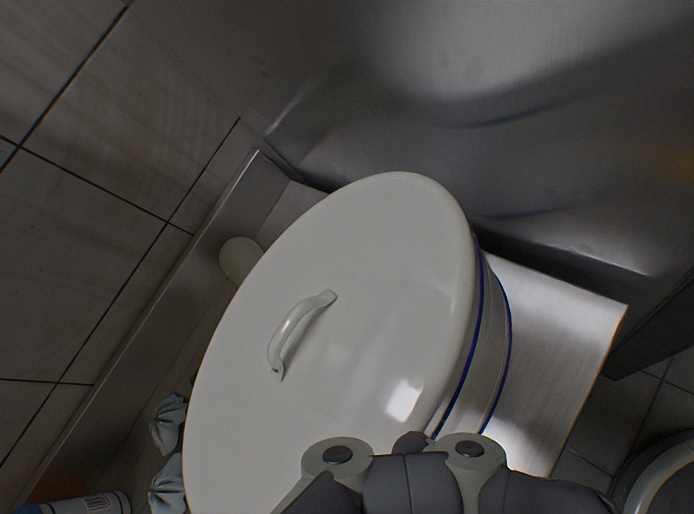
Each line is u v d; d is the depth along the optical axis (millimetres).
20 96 389
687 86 153
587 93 183
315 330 255
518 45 179
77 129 437
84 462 579
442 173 352
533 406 355
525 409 357
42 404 521
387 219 269
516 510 86
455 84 229
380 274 250
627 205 244
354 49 253
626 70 161
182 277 591
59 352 513
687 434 763
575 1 147
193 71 481
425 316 223
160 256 574
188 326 635
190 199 577
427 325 220
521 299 401
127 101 465
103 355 562
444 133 287
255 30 302
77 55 412
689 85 152
